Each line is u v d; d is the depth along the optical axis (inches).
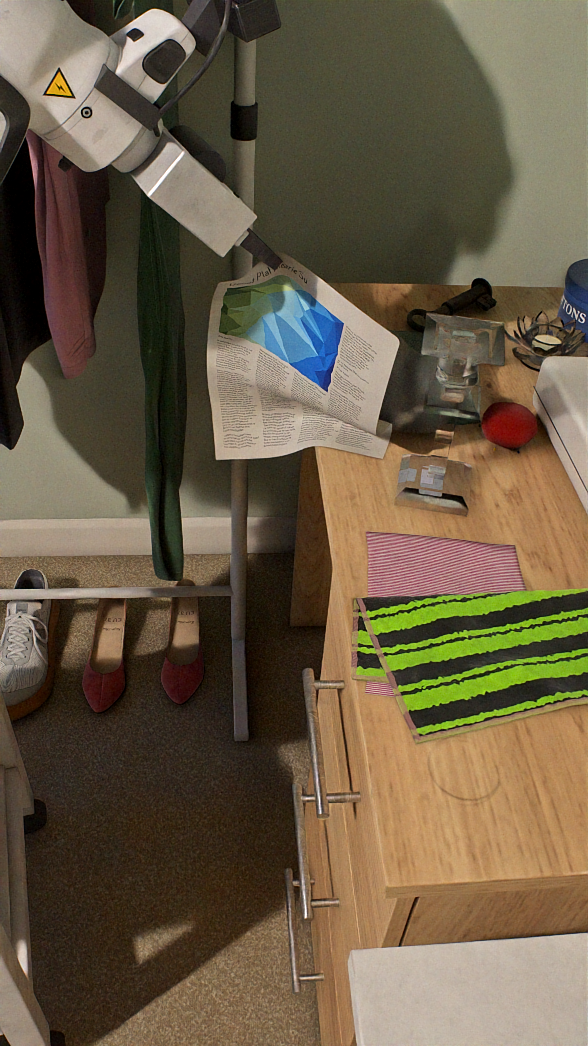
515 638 29.31
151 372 39.84
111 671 62.90
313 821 46.45
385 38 47.84
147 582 70.36
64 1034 44.84
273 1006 46.57
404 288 49.19
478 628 29.54
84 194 40.68
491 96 50.41
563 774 25.58
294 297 32.23
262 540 72.70
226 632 66.81
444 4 46.86
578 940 21.83
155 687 62.48
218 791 56.42
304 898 36.25
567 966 21.31
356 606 30.12
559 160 53.33
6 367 39.05
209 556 73.05
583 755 26.12
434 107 50.61
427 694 27.37
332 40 47.71
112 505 69.51
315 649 66.01
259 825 54.75
